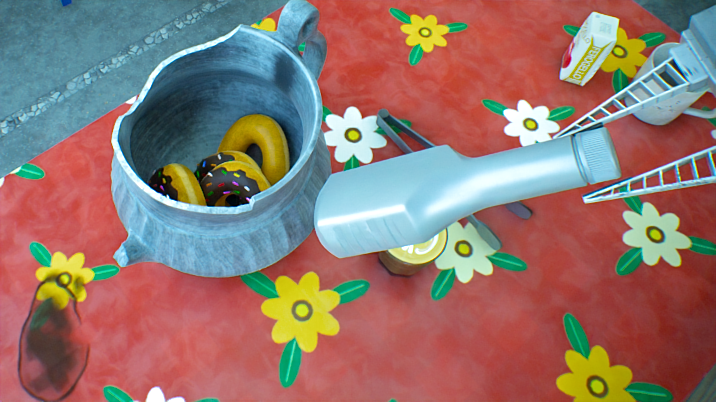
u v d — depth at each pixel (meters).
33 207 0.798
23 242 0.774
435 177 0.441
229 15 1.918
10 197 0.806
